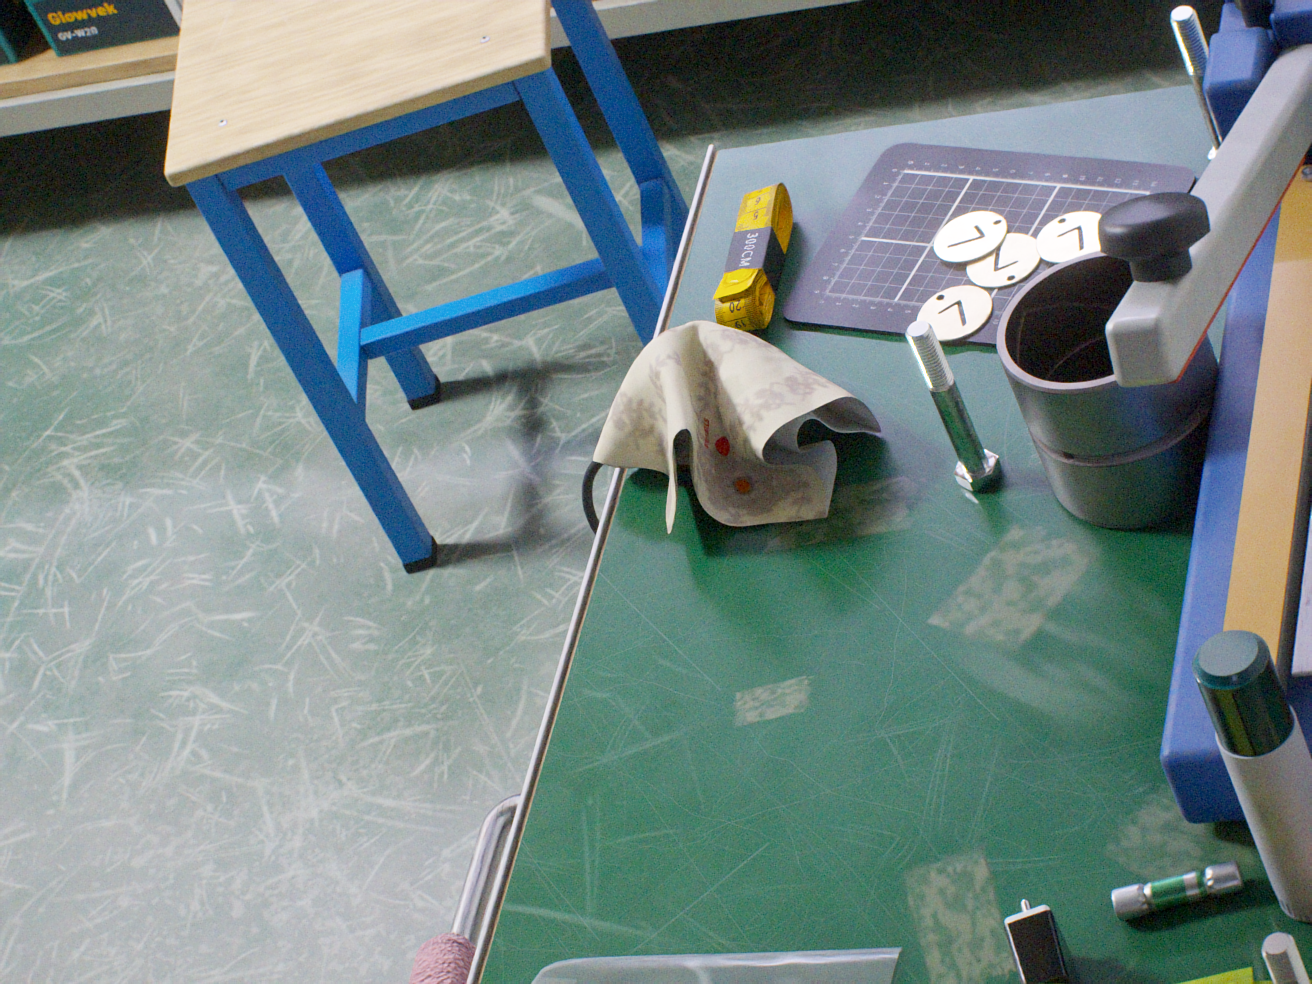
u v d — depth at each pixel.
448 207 3.436
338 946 2.837
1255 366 1.695
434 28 2.818
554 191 3.397
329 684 3.044
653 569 1.820
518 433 3.180
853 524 1.793
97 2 3.404
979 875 1.615
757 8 3.212
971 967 1.581
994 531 1.757
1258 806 1.486
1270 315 1.685
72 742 3.105
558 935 1.676
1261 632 1.555
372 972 2.806
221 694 3.082
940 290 1.884
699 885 1.667
